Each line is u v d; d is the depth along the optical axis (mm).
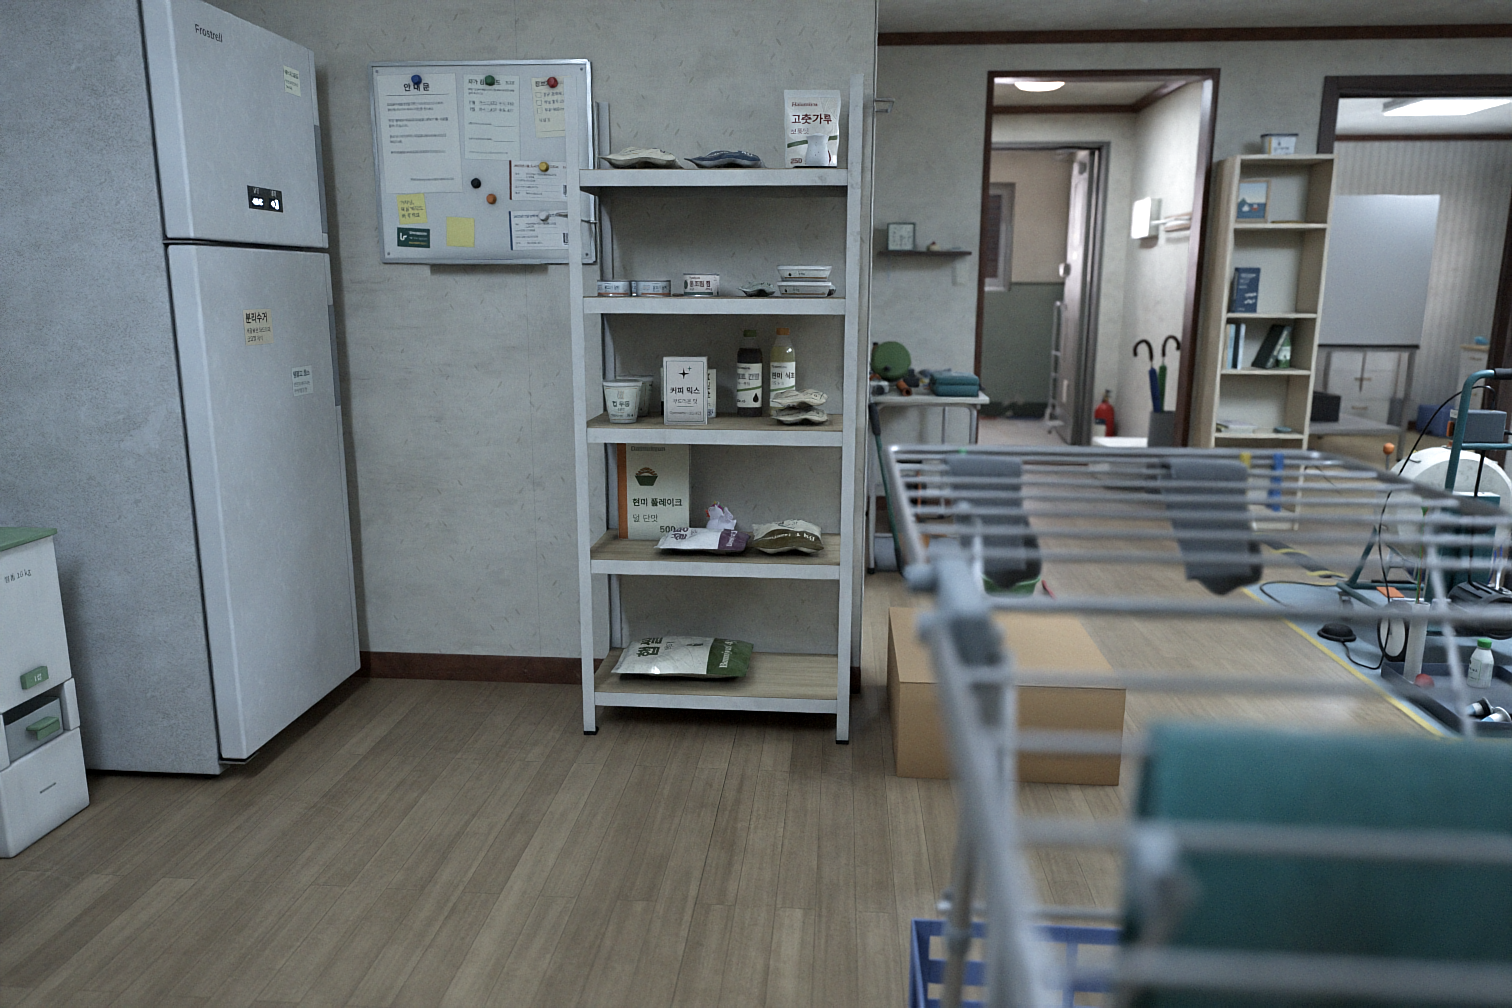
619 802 2376
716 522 2854
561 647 3062
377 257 2875
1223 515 1004
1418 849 409
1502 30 4768
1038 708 2440
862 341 2818
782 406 2761
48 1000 1713
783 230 2776
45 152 2182
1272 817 474
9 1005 1701
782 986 1754
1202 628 3602
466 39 2742
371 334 2919
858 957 1831
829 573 2595
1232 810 476
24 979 1765
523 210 2809
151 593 2364
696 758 2598
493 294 2870
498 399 2928
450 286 2875
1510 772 476
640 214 2797
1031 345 9230
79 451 2309
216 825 2268
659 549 2729
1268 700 2976
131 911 1957
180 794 2405
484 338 2897
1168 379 6141
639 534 2833
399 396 2949
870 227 2911
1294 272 5056
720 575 2618
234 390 2355
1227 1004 481
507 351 2899
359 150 2821
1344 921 476
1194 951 477
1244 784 479
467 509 3000
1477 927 470
